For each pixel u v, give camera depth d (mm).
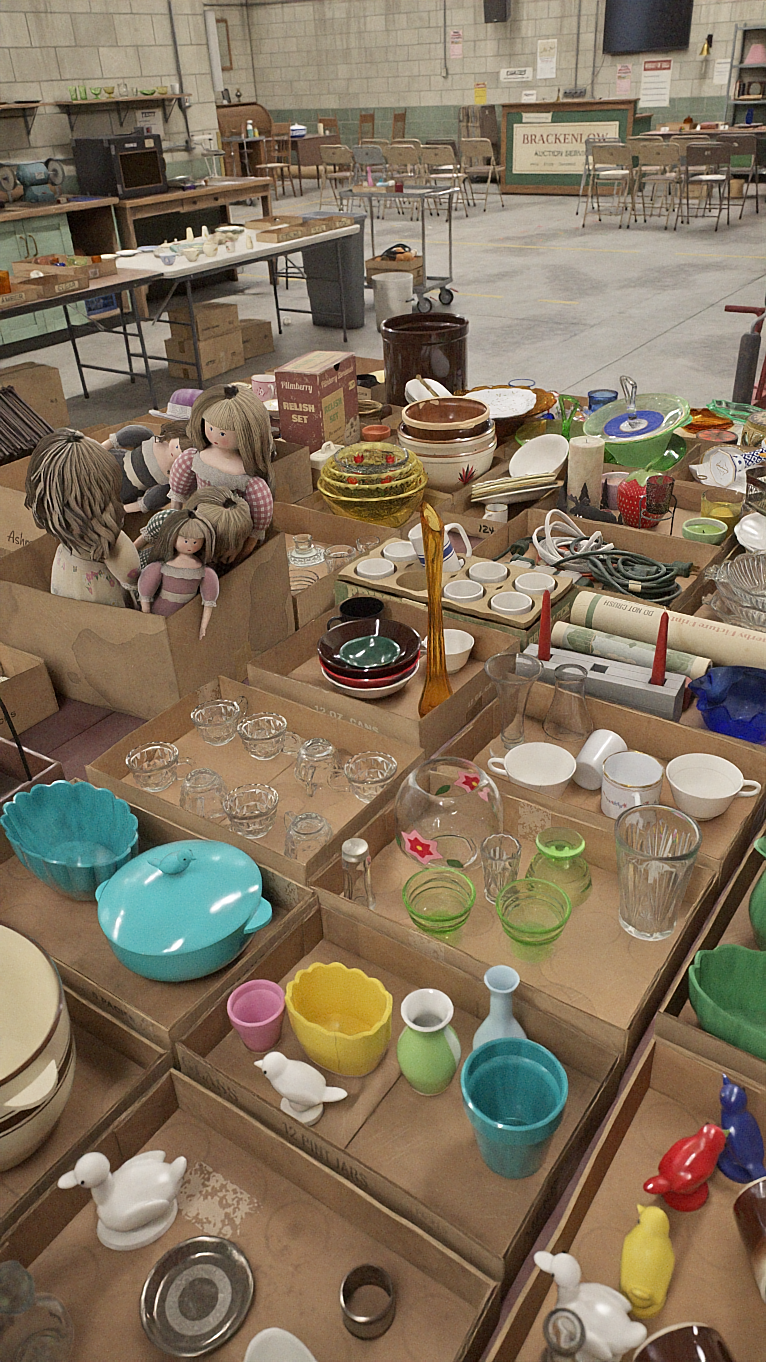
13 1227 849
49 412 5564
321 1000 1060
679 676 1496
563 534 2097
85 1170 841
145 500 1732
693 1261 851
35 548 1736
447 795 1358
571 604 1777
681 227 10813
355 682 1545
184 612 1502
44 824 1322
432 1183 913
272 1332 780
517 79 15077
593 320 7330
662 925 1172
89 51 7658
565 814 1279
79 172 7744
